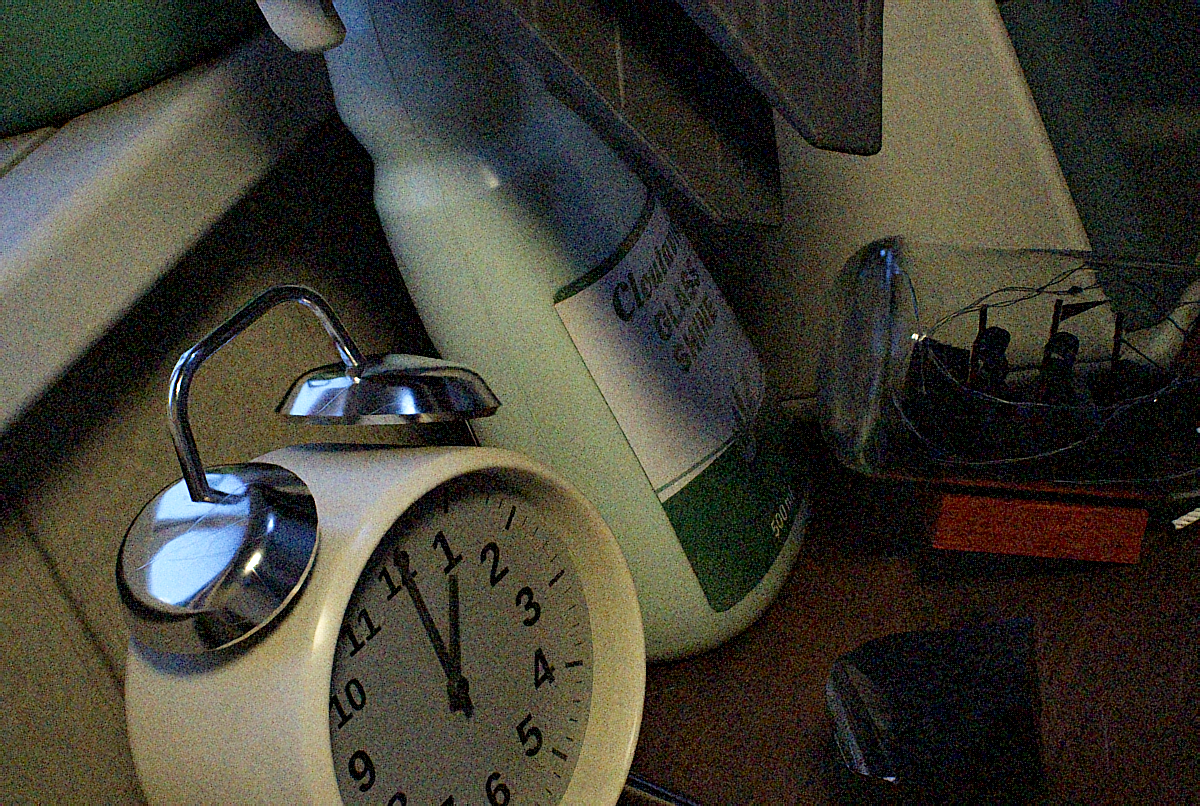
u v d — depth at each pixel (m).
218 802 0.550
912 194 0.713
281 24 0.596
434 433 0.802
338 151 0.784
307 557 0.531
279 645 0.537
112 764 0.663
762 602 0.686
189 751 0.549
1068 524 0.648
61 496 0.663
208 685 0.545
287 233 0.758
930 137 0.703
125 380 0.690
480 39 0.630
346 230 0.781
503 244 0.639
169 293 0.710
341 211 0.781
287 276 0.754
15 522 0.648
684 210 0.740
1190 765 0.579
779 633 0.682
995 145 0.697
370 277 0.788
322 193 0.774
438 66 0.627
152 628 0.535
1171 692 0.605
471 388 0.569
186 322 0.714
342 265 0.777
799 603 0.691
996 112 0.692
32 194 0.636
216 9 0.683
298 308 0.756
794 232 0.732
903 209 0.717
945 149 0.703
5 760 0.632
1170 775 0.579
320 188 0.774
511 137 0.638
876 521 0.715
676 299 0.674
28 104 0.675
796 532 0.707
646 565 0.668
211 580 0.528
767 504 0.693
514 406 0.654
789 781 0.623
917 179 0.710
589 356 0.649
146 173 0.643
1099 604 0.646
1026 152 0.696
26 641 0.645
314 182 0.772
